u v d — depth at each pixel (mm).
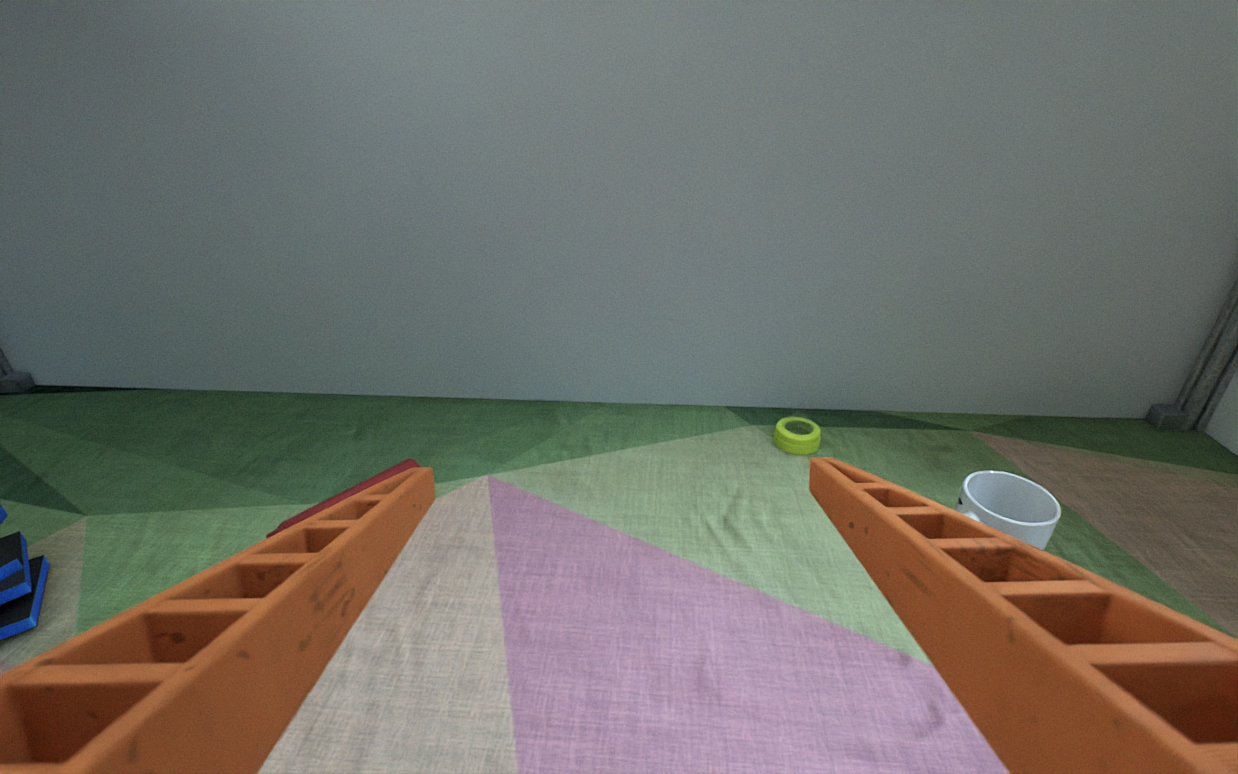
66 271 913
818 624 567
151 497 753
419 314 892
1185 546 644
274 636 65
